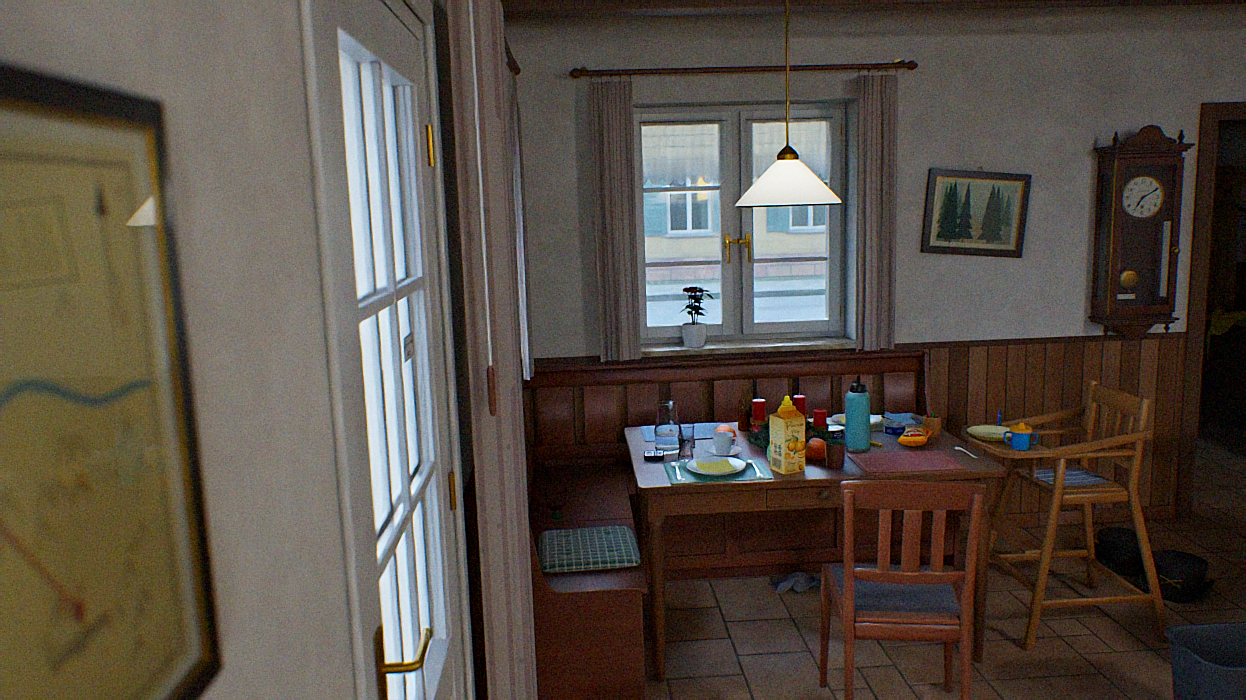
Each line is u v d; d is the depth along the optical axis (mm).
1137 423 3393
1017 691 3142
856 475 3167
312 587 1025
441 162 2108
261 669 855
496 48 2121
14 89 468
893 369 4448
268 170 932
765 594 3970
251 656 831
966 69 4299
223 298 798
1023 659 3355
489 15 2109
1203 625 2781
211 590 689
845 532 2653
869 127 4224
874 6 3483
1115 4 3590
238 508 814
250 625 831
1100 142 4392
